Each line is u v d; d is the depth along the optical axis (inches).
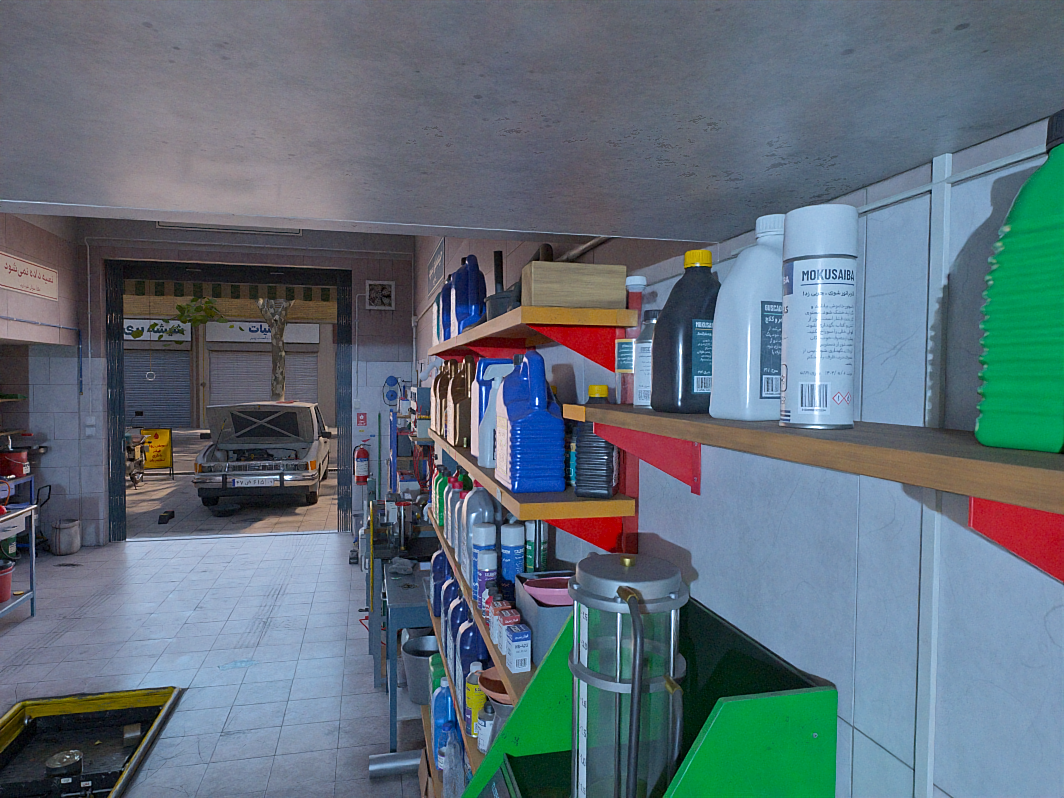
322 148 24.98
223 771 123.17
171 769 123.66
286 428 381.18
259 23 16.17
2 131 23.50
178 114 21.84
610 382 60.07
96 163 26.97
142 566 254.94
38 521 269.19
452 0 15.12
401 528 159.26
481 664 77.44
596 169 27.23
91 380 281.80
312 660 171.69
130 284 354.58
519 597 60.96
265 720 141.55
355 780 120.75
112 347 288.22
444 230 58.33
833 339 23.91
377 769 120.44
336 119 22.16
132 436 438.88
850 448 18.98
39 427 276.36
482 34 16.60
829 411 24.00
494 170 27.46
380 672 157.04
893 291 27.77
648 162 26.30
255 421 372.47
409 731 137.60
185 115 21.92
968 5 15.16
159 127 23.00
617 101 20.55
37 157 26.28
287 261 297.67
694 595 44.65
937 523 25.37
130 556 268.90
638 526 53.87
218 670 165.39
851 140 23.72
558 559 76.38
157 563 259.18
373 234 305.60
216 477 346.11
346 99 20.56
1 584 189.46
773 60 17.83
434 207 33.51
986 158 23.58
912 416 26.79
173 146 24.89
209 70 18.68
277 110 21.45
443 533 103.37
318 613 205.79
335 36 16.76
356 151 25.29
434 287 213.55
